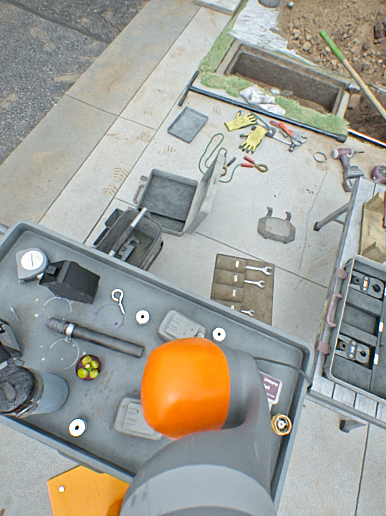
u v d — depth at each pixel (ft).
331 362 3.669
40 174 6.456
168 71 8.082
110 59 8.049
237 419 1.353
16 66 7.562
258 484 0.889
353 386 3.587
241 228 6.433
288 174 7.151
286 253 6.324
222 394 1.302
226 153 7.113
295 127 7.778
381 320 4.072
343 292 4.153
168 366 1.269
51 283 2.499
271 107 7.851
